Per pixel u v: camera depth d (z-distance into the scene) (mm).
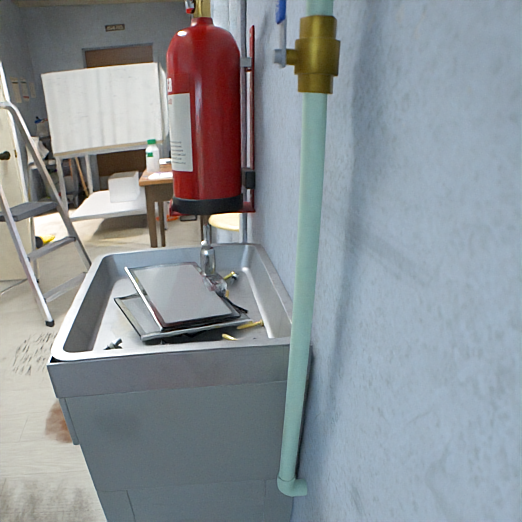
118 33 4138
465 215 188
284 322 574
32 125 4402
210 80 639
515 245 156
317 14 249
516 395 170
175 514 704
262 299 695
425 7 181
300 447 638
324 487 519
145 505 676
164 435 583
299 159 478
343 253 380
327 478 503
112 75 2731
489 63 146
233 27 1331
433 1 174
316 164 330
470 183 177
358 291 356
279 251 664
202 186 778
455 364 221
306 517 626
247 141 859
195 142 720
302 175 342
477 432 205
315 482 562
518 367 167
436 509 252
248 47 700
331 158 369
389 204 272
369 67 252
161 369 514
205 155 736
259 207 804
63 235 3844
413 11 191
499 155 152
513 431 174
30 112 4296
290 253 591
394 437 312
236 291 735
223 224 1457
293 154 502
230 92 669
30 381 1922
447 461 237
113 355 495
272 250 720
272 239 710
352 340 385
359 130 294
